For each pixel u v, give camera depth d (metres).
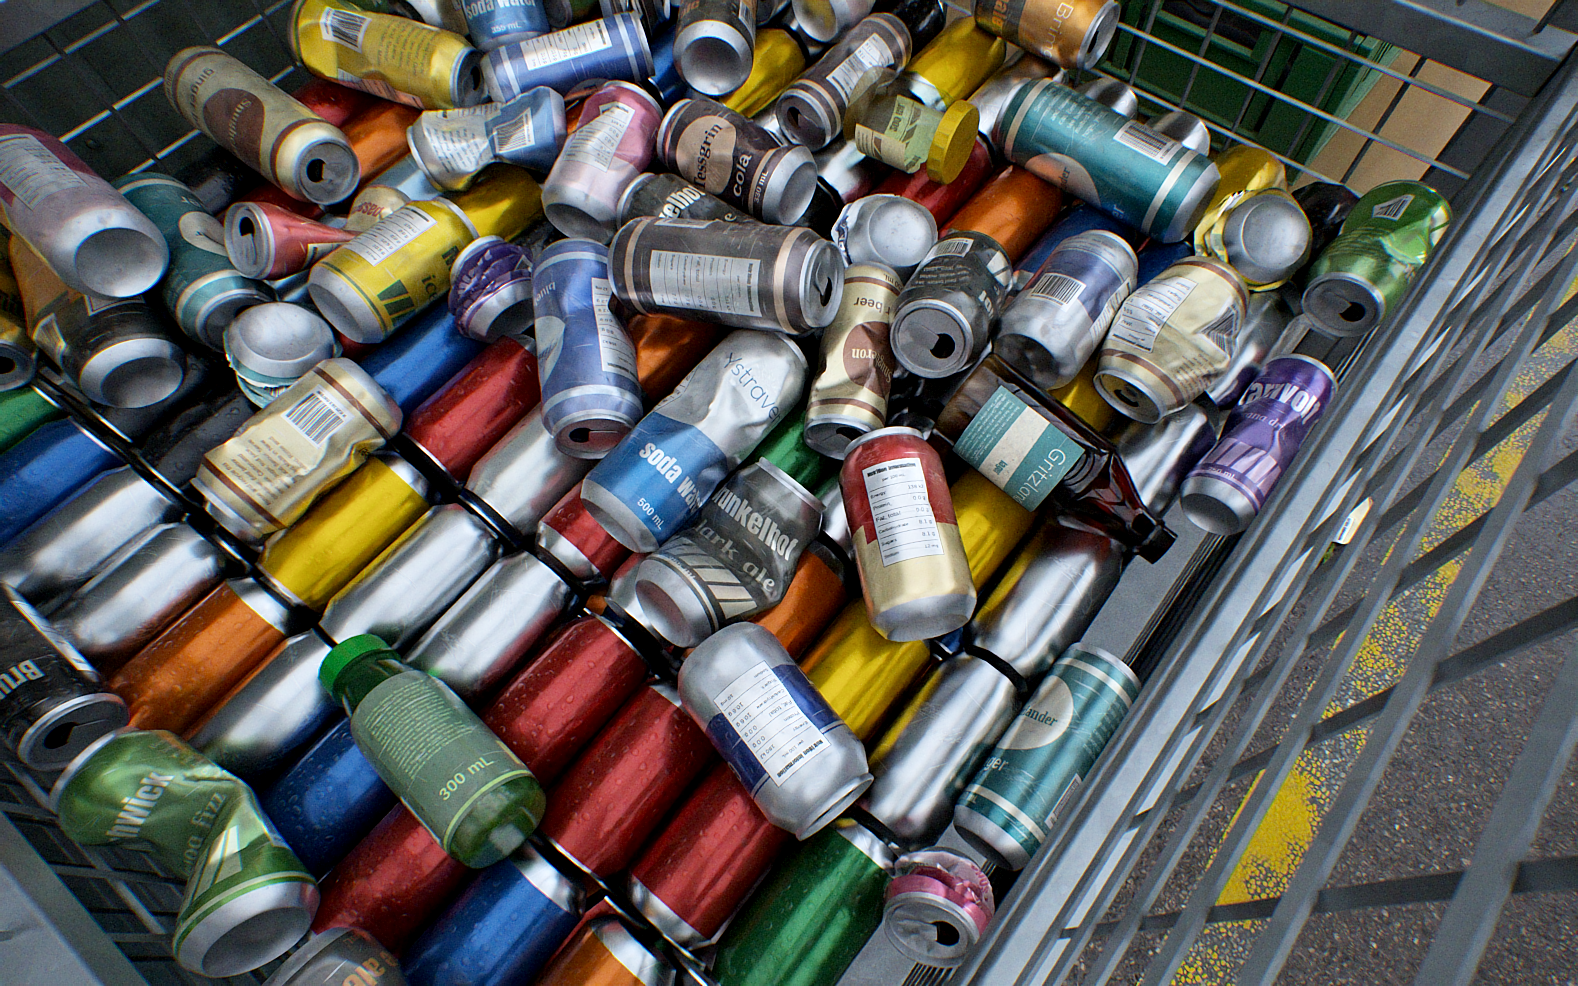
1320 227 0.702
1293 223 0.668
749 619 0.557
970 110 0.683
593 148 0.678
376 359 0.670
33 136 0.628
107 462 0.662
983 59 0.811
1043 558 0.591
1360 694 1.064
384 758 0.503
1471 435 0.246
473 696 0.572
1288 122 0.927
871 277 0.625
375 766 0.511
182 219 0.659
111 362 0.610
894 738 0.547
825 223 0.740
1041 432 0.564
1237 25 1.036
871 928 0.514
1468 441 0.246
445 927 0.505
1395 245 0.644
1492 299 0.375
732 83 0.754
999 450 0.573
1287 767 0.211
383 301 0.638
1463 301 0.438
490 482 0.624
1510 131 0.647
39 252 0.590
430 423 0.643
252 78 0.727
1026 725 0.536
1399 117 1.027
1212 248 0.683
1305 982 0.937
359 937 0.461
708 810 0.527
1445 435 1.212
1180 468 0.624
